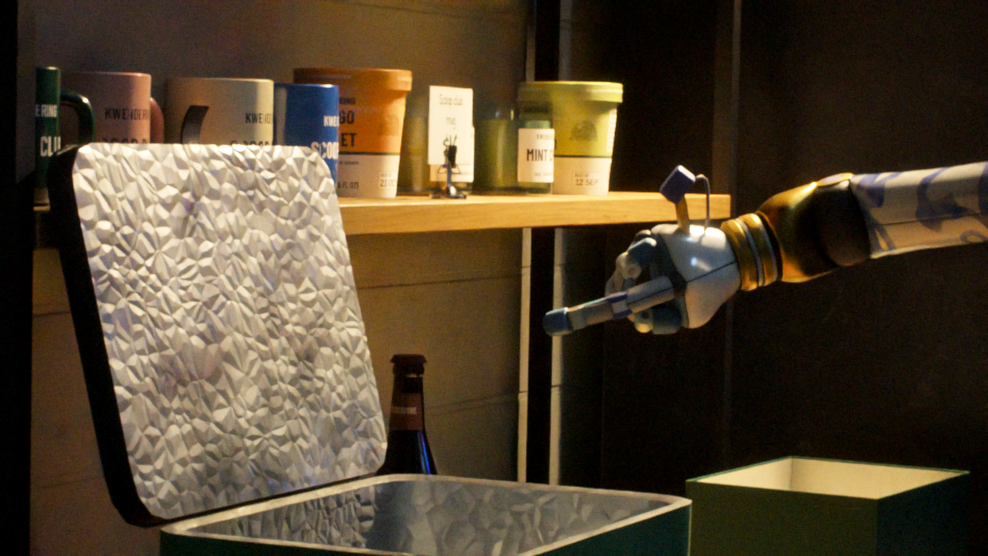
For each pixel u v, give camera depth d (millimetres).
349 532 1759
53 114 1669
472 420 2653
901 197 2020
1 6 1541
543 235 2711
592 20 2882
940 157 2626
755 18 2712
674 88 2756
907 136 2641
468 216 2082
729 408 2639
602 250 2935
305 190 1811
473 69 2622
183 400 1612
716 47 2615
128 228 1599
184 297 1639
